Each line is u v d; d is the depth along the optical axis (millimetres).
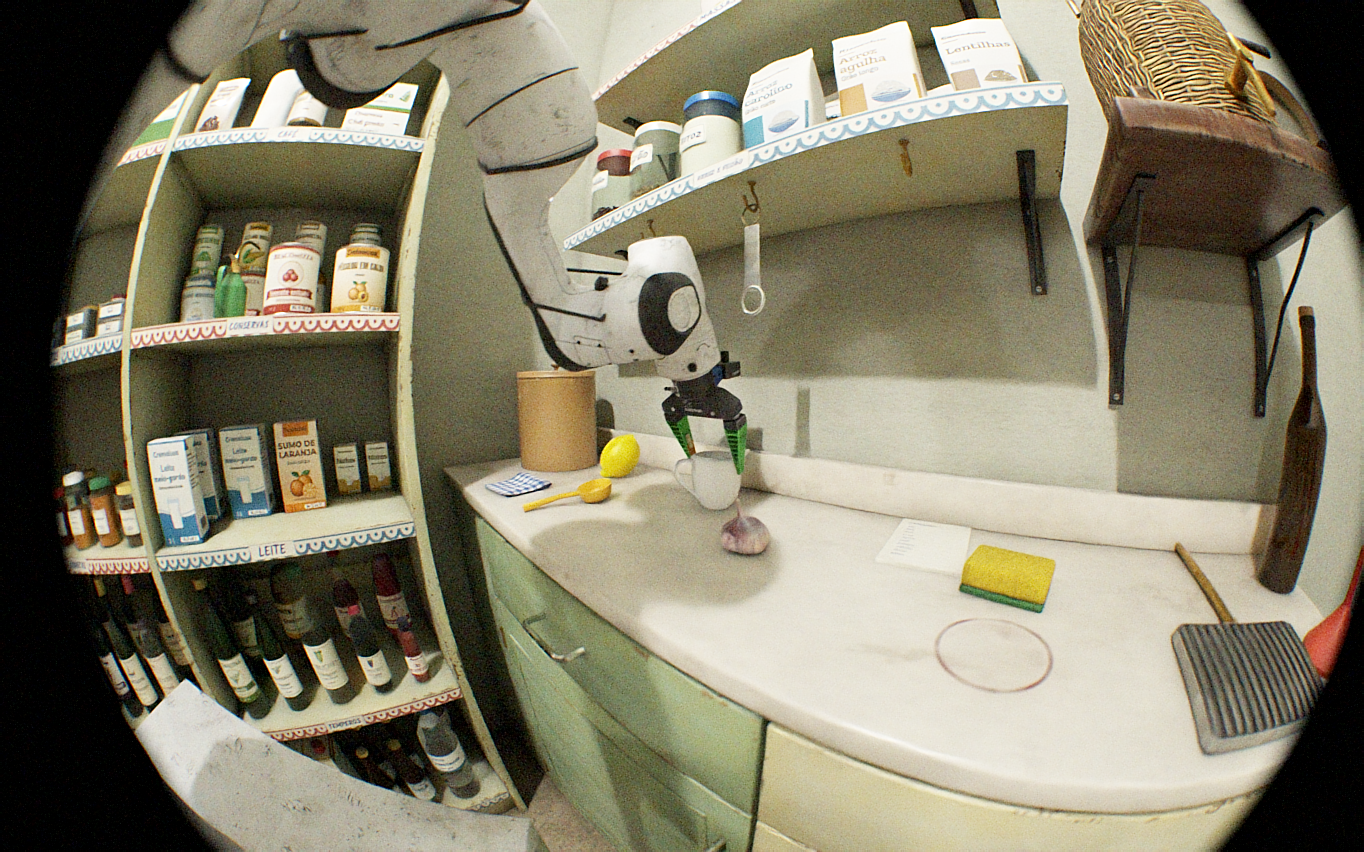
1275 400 157
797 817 215
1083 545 365
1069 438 402
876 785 174
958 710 182
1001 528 450
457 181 798
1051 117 222
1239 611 116
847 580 379
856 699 212
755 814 257
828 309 630
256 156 273
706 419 825
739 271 742
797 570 408
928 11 353
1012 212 420
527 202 306
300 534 396
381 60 136
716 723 265
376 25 105
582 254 1112
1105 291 349
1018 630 247
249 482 393
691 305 438
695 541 492
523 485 703
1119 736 103
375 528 490
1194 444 270
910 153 357
